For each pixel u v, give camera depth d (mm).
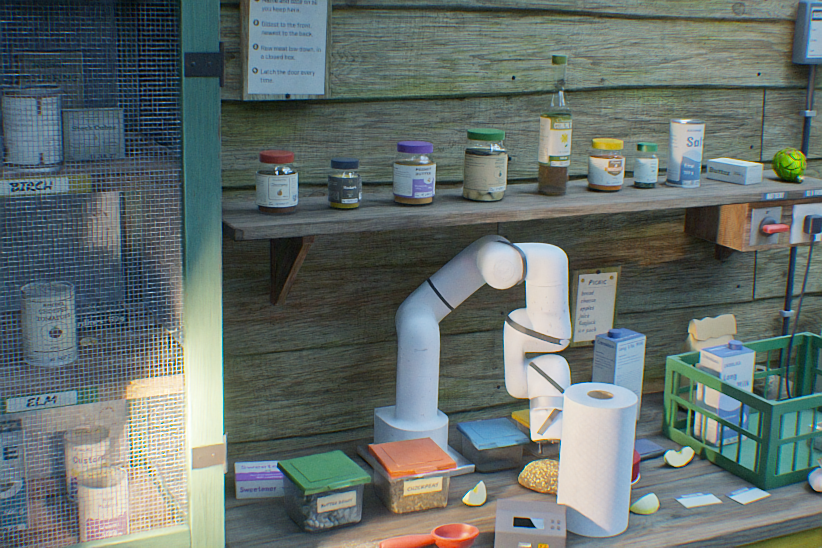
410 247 2342
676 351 2713
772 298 2817
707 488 2167
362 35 2200
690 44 2537
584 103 2454
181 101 1555
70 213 1994
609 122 2490
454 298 2270
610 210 2239
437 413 2252
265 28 2078
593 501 1949
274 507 2042
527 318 2173
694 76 2556
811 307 2878
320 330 2296
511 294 2477
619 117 2499
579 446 1939
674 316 2694
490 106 2357
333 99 2197
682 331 2711
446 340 2437
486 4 2293
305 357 2302
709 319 2530
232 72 2103
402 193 2124
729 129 2636
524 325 2168
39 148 1557
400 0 2212
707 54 2561
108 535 1657
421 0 2231
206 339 1637
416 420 2182
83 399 1631
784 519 2055
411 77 2259
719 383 2245
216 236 1610
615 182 2320
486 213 2119
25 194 1501
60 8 1912
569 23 2394
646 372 2685
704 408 2355
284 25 2092
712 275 2710
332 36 2175
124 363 1611
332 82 2190
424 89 2276
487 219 2123
